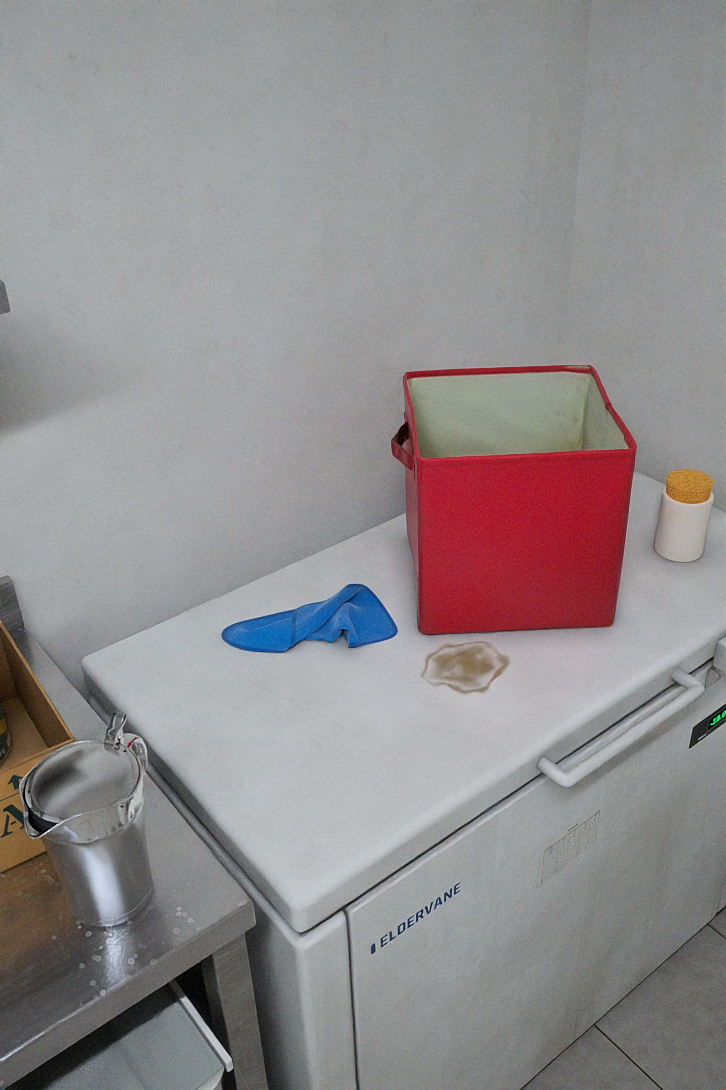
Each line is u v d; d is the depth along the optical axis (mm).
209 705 1315
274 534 1648
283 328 1487
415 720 1281
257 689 1339
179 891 1026
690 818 1659
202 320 1396
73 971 954
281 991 1204
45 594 1424
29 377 1274
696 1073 1762
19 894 1029
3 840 1033
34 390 1286
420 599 1388
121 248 1278
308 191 1415
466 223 1624
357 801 1171
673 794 1570
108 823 908
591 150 1696
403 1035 1339
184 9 1202
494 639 1411
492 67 1525
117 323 1318
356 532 1768
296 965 1123
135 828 946
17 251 1199
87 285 1271
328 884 1081
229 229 1363
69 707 1261
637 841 1559
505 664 1365
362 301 1558
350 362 1595
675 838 1655
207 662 1388
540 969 1533
